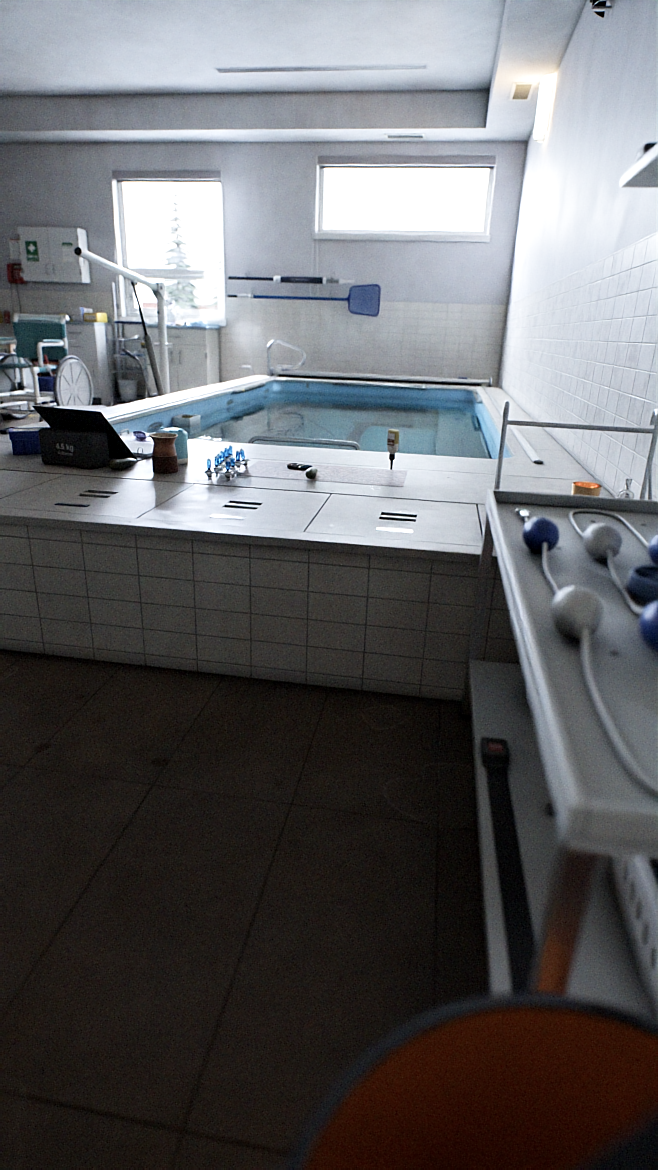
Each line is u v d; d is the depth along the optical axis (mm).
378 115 6137
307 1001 948
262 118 6299
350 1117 442
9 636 1899
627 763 569
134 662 1860
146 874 1156
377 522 1806
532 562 1088
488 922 884
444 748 1539
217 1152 771
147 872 1160
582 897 512
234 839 1242
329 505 1963
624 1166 251
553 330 3779
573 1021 486
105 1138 780
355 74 5703
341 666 1756
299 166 6763
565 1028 490
